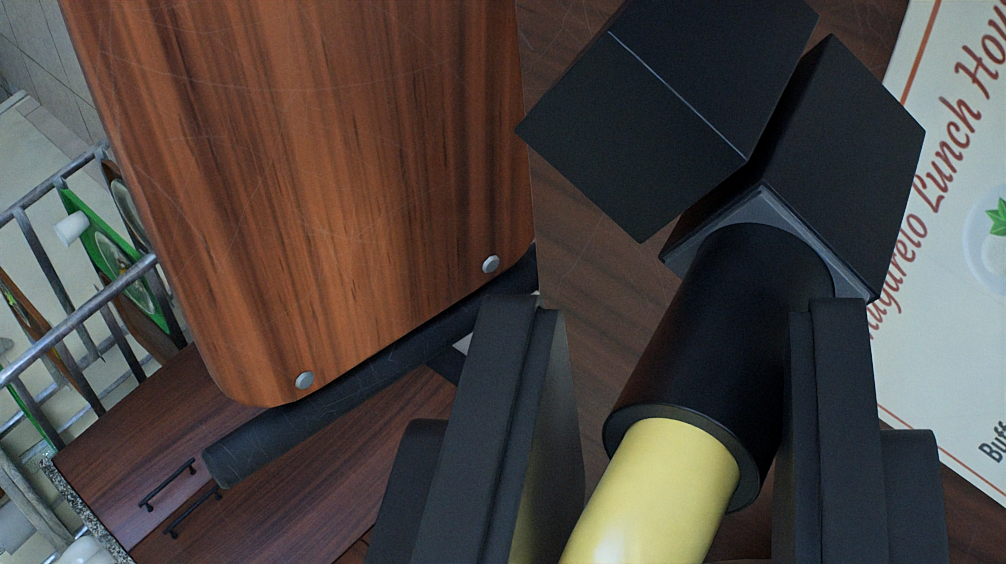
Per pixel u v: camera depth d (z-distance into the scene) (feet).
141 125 0.977
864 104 0.400
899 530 0.253
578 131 0.366
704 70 0.348
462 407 0.275
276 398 1.382
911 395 0.742
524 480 0.259
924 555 0.245
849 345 0.272
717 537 1.122
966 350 0.671
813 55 0.410
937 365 0.702
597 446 1.187
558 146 0.375
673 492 0.284
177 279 1.135
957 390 0.701
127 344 7.546
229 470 1.391
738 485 0.311
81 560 6.978
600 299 0.984
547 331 0.299
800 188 0.350
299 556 6.264
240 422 6.987
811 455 0.251
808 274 0.339
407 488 0.289
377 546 0.274
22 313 8.130
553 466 0.301
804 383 0.270
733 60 0.360
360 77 1.140
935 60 0.550
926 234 0.637
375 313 1.417
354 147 1.200
